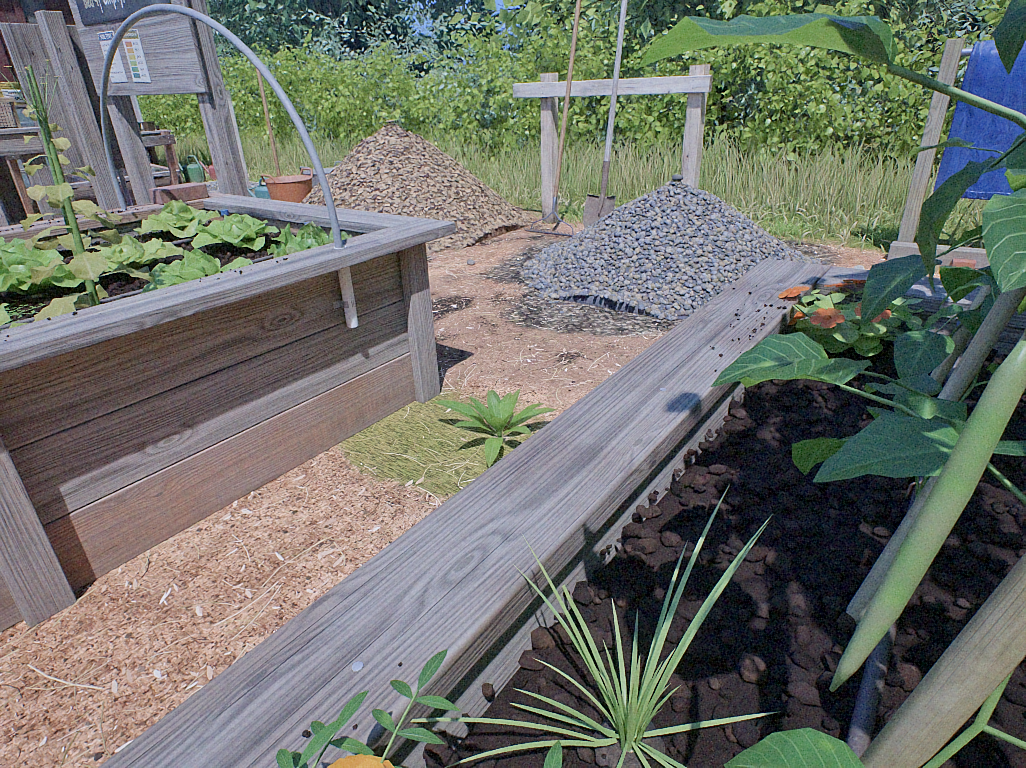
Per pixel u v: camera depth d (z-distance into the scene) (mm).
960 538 713
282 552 1489
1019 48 552
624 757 503
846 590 649
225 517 1623
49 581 1325
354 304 1802
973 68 3013
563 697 541
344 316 1834
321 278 1738
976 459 187
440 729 525
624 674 539
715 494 816
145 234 2406
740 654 586
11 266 1666
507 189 5976
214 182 6986
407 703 457
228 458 1637
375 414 2029
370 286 1887
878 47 201
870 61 5984
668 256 2956
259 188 5654
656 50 246
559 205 5270
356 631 516
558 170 4221
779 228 4112
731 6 5451
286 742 432
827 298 1122
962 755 495
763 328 1067
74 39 3211
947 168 3206
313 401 1814
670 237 3008
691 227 3054
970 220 3851
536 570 574
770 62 5172
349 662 489
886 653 564
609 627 616
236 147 2808
